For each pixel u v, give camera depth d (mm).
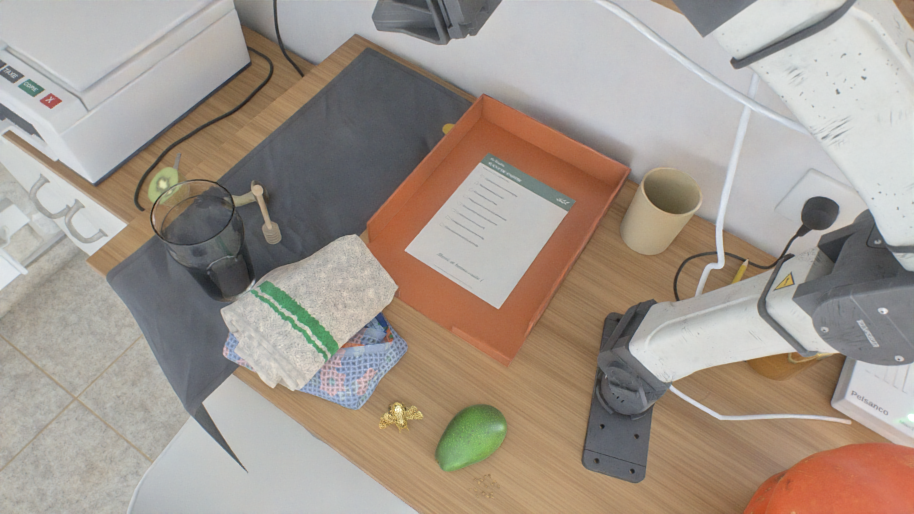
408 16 437
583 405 711
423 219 823
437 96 945
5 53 898
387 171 865
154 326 730
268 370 651
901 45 286
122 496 1315
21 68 885
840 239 414
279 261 780
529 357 737
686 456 688
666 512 656
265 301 683
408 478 657
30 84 867
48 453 1349
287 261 781
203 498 903
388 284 719
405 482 654
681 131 792
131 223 795
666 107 779
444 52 941
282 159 863
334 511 915
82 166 927
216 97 1089
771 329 450
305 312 664
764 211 808
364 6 970
